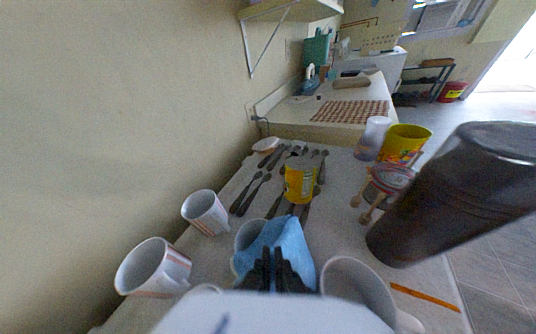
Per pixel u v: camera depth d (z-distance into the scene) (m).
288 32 0.844
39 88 0.206
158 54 0.319
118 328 0.247
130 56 0.281
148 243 0.268
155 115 0.340
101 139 0.271
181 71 0.370
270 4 0.425
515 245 0.854
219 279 0.277
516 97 2.060
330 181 0.415
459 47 2.033
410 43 2.216
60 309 0.272
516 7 1.628
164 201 0.405
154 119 0.340
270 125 0.699
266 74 0.732
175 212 0.443
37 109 0.208
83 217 0.272
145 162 0.343
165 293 0.250
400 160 0.361
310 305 0.062
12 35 0.182
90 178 0.269
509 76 2.625
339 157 0.488
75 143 0.245
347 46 1.897
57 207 0.243
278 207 0.377
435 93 2.241
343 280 0.240
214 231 0.333
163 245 0.286
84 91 0.241
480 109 1.979
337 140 0.592
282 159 0.530
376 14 2.195
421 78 2.277
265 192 0.423
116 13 0.254
